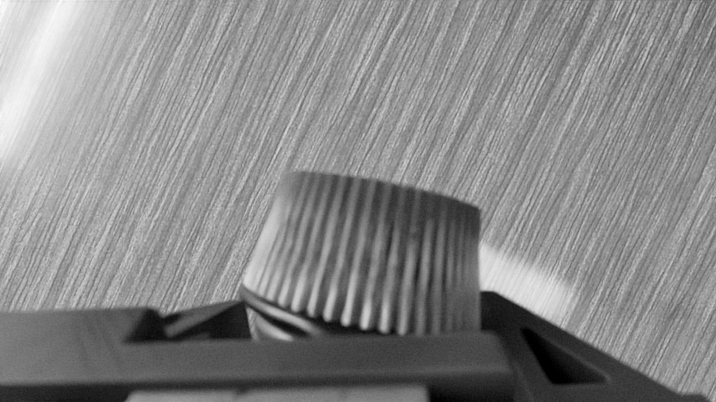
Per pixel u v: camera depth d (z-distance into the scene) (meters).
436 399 0.053
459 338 0.056
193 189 0.400
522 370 0.081
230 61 0.398
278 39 0.396
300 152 0.397
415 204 0.082
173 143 0.400
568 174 0.391
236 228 0.399
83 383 0.053
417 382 0.052
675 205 0.389
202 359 0.055
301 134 0.397
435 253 0.082
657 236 0.390
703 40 0.386
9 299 0.406
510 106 0.392
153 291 0.402
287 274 0.084
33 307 0.405
